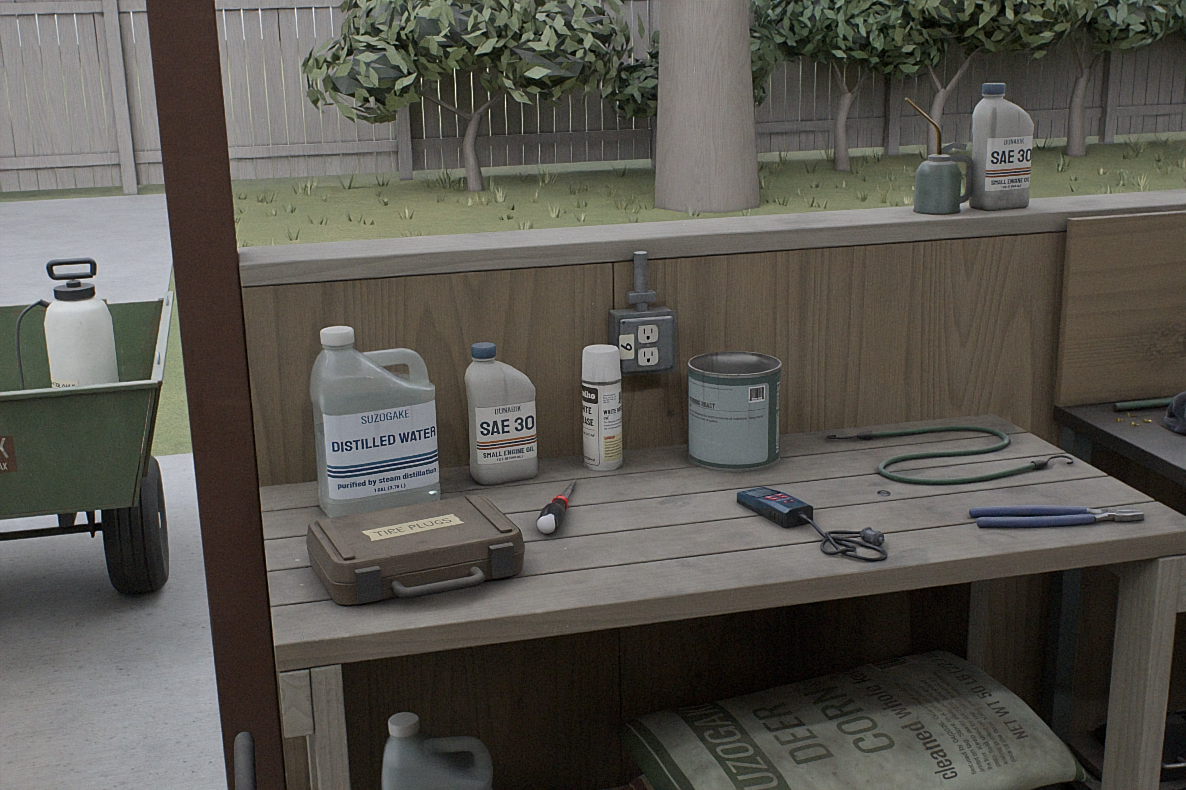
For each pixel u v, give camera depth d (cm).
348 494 213.8
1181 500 282.7
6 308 431.1
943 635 277.1
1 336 433.0
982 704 236.8
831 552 198.5
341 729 180.1
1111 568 223.4
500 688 256.2
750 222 253.2
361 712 250.7
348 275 229.4
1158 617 207.6
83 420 339.6
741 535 206.9
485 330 237.9
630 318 237.9
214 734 327.3
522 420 229.0
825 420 258.3
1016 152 258.6
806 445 246.4
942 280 256.6
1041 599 280.6
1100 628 286.1
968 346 261.6
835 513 214.7
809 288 250.6
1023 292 261.4
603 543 205.0
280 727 248.6
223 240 223.9
